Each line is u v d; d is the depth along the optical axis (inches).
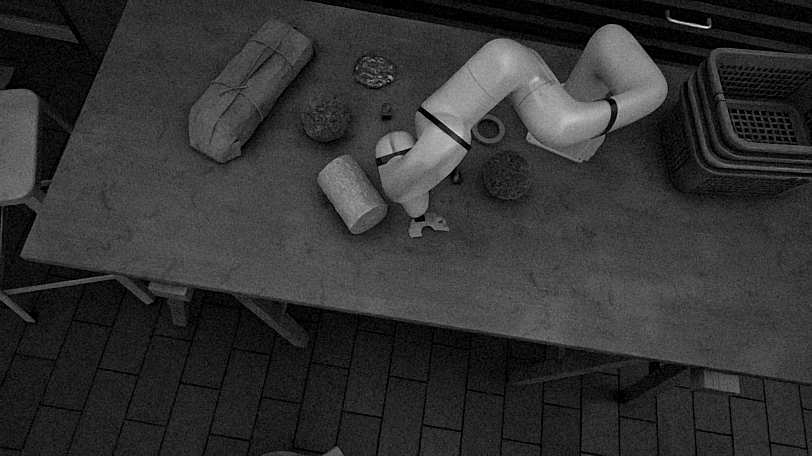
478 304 40.40
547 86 33.31
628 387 66.73
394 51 48.55
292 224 41.41
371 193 39.51
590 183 45.27
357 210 38.92
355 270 40.50
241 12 48.58
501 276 41.41
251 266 39.87
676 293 42.23
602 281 42.03
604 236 43.52
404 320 39.81
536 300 40.94
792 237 45.12
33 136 46.11
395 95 46.77
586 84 39.78
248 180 42.45
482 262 41.69
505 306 40.53
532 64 32.63
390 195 35.16
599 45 37.31
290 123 44.74
